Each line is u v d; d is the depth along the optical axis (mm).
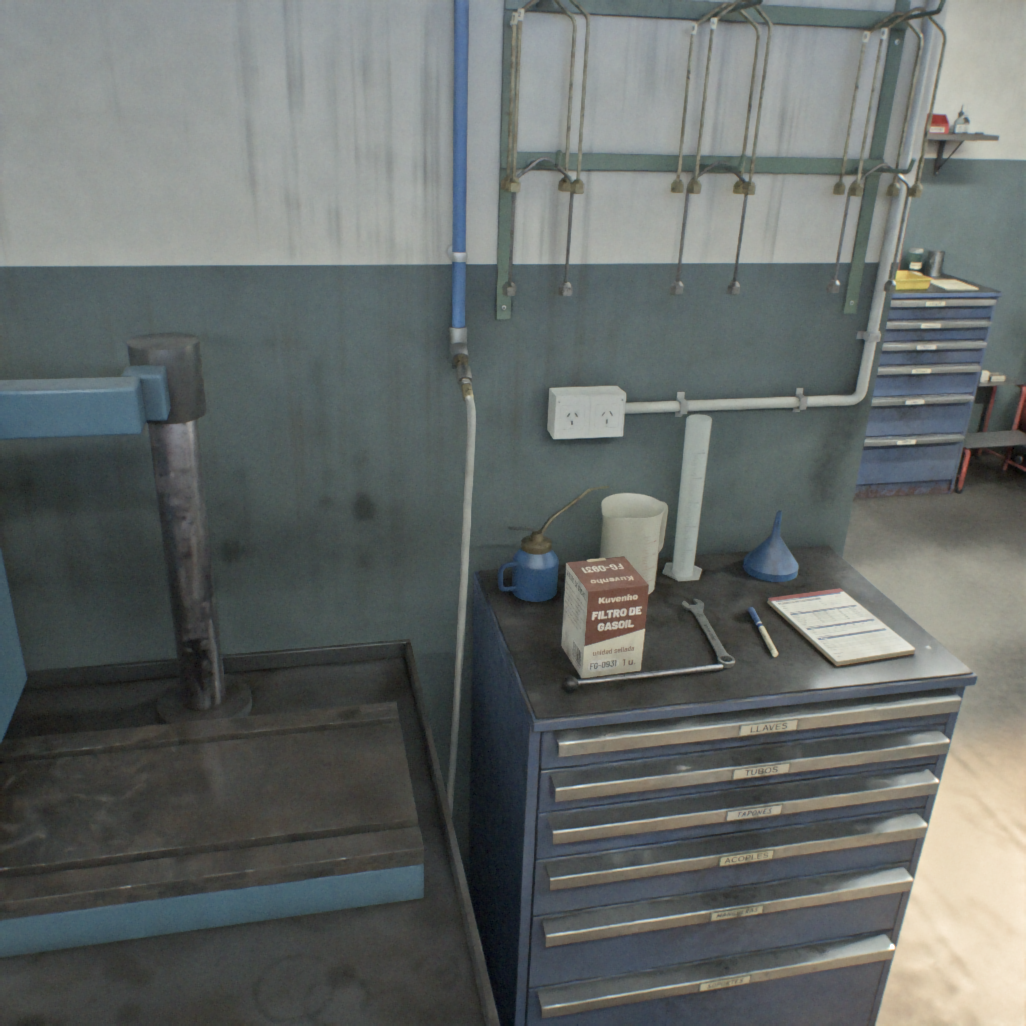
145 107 1396
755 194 1642
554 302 1643
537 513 1799
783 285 1720
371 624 1819
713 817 1522
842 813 1630
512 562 1682
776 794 1558
